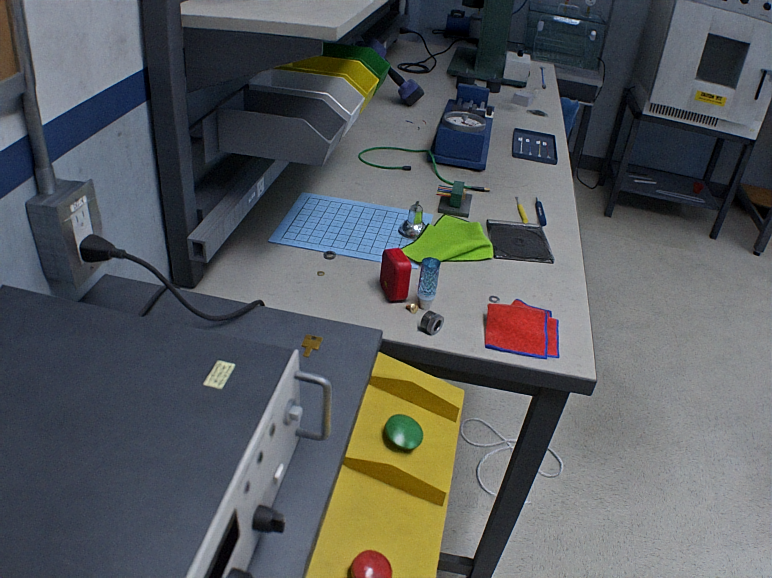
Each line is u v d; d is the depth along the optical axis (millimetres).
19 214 631
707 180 3401
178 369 505
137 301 782
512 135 1756
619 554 1614
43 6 584
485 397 2083
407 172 1483
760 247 3053
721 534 1673
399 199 1365
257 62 820
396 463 639
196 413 468
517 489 1166
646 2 3092
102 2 685
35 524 372
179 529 385
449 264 1169
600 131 3598
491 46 2124
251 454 447
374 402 738
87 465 417
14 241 631
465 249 1183
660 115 2857
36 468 408
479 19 3122
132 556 365
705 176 3393
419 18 3427
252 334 751
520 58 2141
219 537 402
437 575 1537
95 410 459
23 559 350
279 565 509
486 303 1078
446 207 1329
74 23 644
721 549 1630
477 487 1777
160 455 432
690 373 2265
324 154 934
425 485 645
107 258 688
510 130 1789
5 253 619
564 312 1076
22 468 406
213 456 437
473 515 1697
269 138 936
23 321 533
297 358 538
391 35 2174
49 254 673
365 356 737
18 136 601
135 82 807
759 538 1661
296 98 995
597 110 3525
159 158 896
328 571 556
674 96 2734
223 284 1058
